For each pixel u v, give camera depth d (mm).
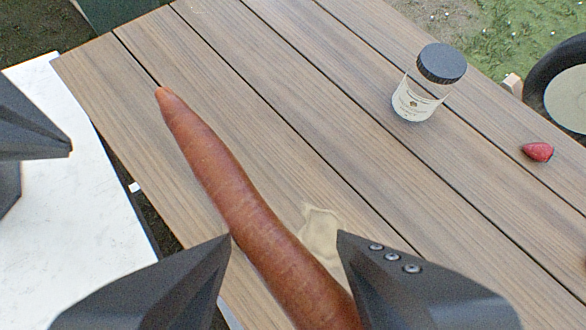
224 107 522
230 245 140
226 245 133
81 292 466
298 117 525
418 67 439
